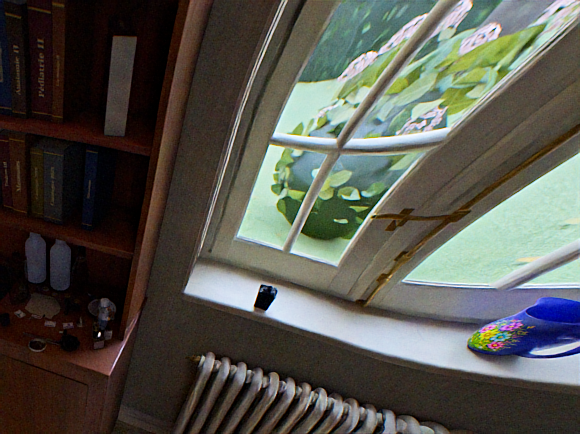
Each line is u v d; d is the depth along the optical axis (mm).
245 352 1538
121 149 913
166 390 1870
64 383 1380
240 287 1454
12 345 1327
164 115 820
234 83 964
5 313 1357
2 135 1048
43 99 948
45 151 1036
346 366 1394
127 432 2111
